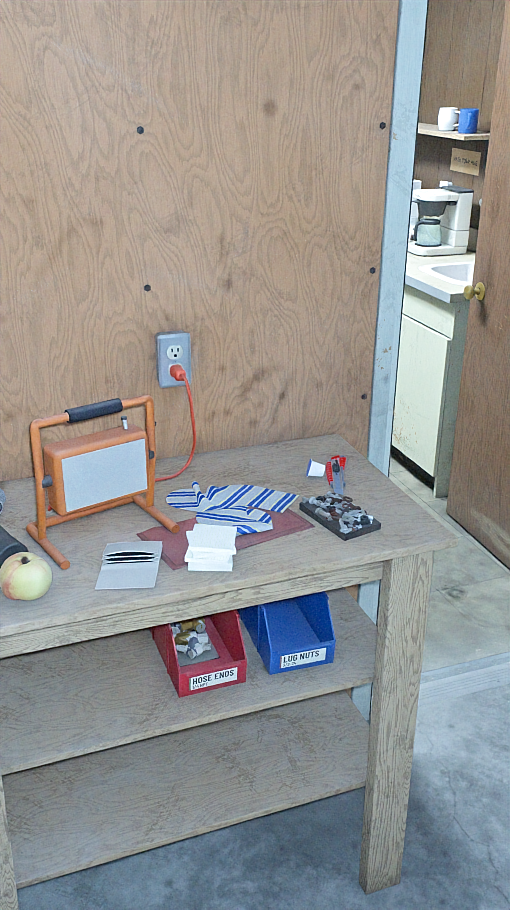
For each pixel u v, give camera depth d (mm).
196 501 1752
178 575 1508
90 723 1665
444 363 3533
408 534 1646
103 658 1842
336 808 2230
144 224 1740
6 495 1774
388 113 1828
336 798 2259
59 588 1469
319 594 1861
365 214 1899
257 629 1835
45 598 1442
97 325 1786
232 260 1833
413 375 3778
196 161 1727
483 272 3177
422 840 2145
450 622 2960
